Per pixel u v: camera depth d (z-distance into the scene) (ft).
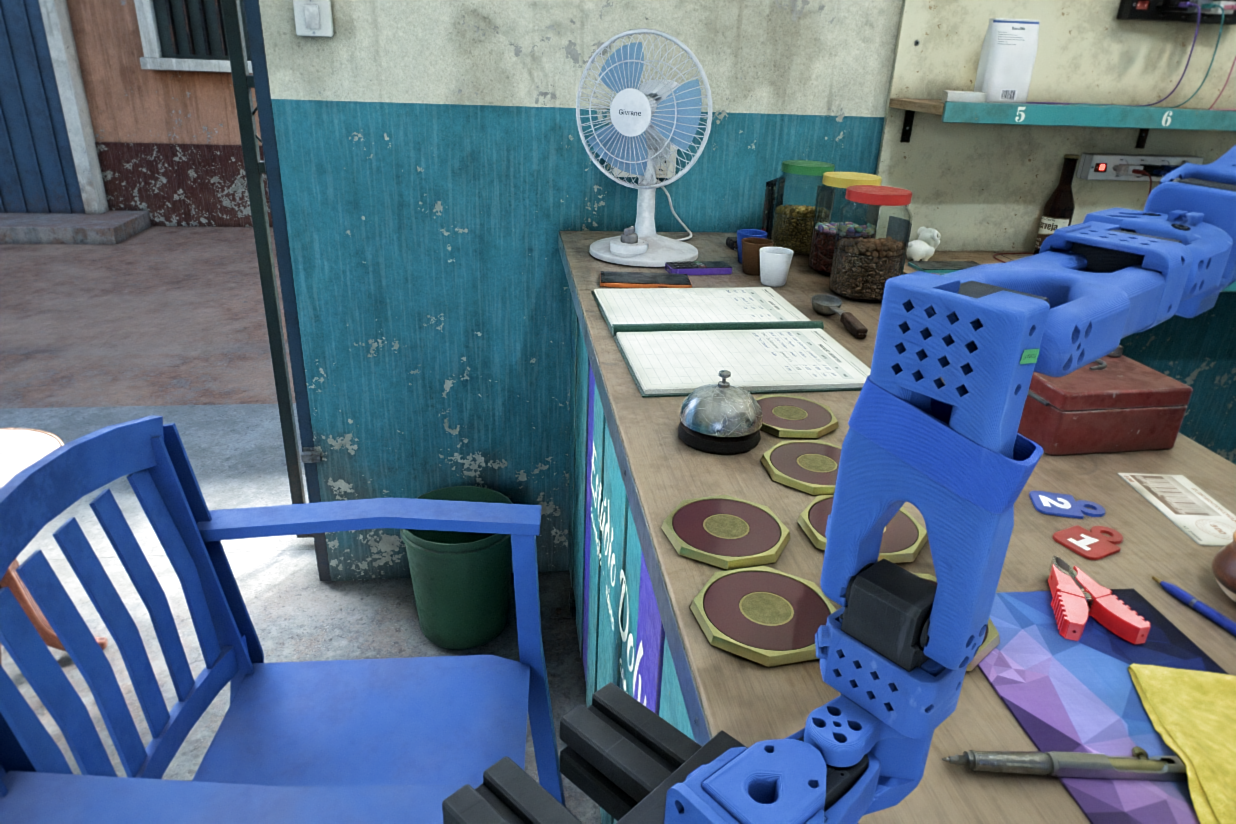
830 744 1.045
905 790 1.166
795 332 3.773
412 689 3.783
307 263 5.754
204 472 8.410
